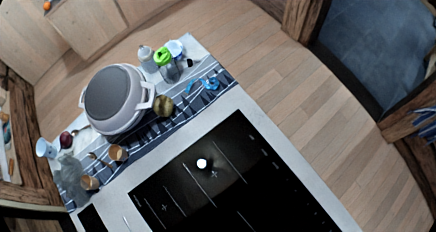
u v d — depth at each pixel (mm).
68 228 1456
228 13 2179
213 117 804
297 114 1734
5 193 829
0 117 1163
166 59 725
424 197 1273
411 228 1186
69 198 712
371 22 2077
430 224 1121
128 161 763
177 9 2262
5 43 1352
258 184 707
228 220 669
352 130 1640
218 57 1979
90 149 789
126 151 771
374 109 1682
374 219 1325
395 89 1738
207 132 787
